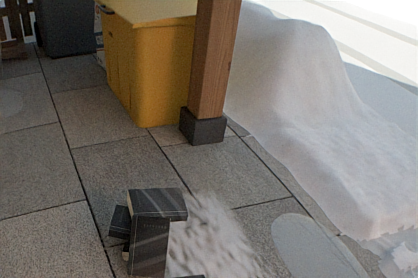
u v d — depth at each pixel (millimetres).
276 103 1486
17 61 2115
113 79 1667
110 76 1698
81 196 1229
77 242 1096
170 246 1089
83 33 2002
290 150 1374
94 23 1812
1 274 1018
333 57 1507
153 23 1108
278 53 1465
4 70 2019
